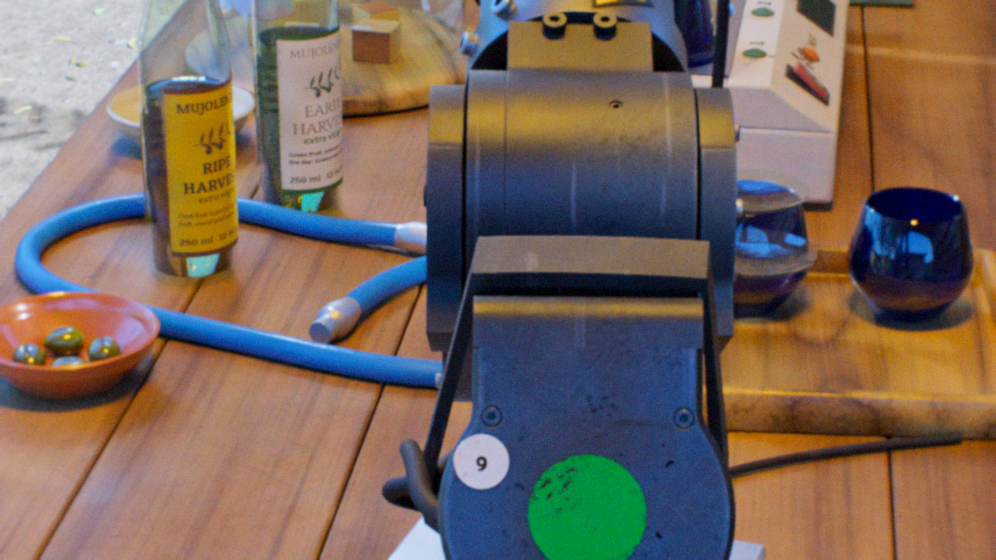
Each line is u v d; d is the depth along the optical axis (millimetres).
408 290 1307
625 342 482
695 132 545
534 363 482
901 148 1517
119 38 4762
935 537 1061
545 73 563
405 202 1427
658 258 494
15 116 4333
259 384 1199
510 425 480
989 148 1518
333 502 1087
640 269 491
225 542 1053
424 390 1194
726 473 479
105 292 1302
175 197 1286
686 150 543
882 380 1193
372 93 1560
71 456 1127
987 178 1469
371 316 1275
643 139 544
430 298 550
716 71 836
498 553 476
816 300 1283
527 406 480
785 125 1395
